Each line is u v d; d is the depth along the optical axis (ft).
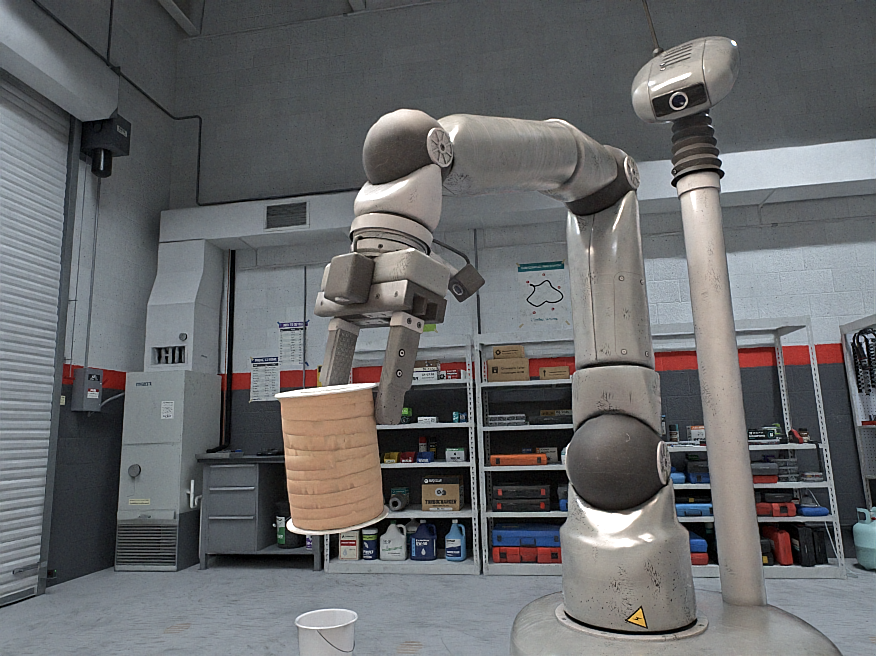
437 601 12.315
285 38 20.602
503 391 17.287
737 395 2.555
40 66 13.654
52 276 14.945
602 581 2.141
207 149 20.419
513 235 18.005
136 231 18.541
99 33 17.418
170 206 20.305
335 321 1.636
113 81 15.749
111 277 17.320
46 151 15.096
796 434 14.182
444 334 17.877
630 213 2.530
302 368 18.497
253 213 18.169
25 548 13.570
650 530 2.165
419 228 1.560
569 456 2.384
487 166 1.811
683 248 17.054
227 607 12.330
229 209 18.339
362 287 1.488
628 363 2.393
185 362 17.297
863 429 15.289
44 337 14.566
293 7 20.754
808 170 15.496
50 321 14.781
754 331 16.121
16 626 11.464
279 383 18.545
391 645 9.837
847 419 15.591
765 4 17.806
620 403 2.372
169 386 16.647
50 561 14.621
